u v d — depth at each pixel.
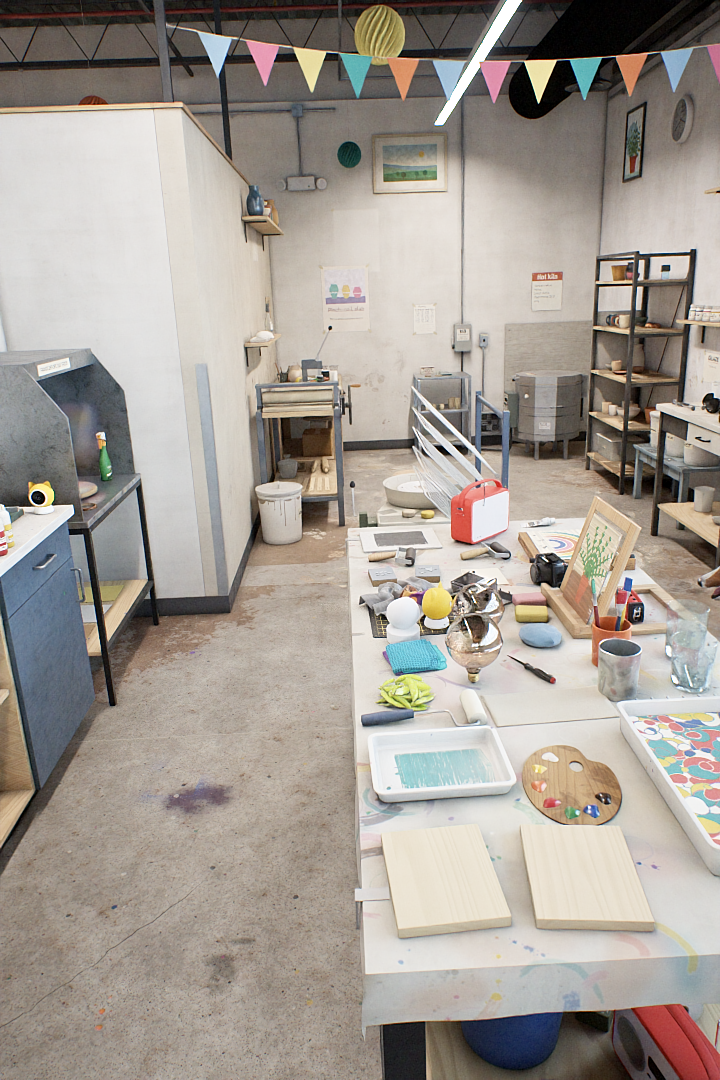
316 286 7.649
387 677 1.799
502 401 8.057
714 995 1.050
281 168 7.318
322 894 2.191
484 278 7.681
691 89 5.549
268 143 7.250
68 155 3.454
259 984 1.914
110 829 2.492
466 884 1.146
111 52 7.060
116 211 3.530
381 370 7.918
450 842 1.233
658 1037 1.352
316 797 2.611
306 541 5.272
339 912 2.126
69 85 7.128
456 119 7.243
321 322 7.755
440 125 7.254
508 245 7.595
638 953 1.040
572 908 1.095
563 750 1.488
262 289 6.710
